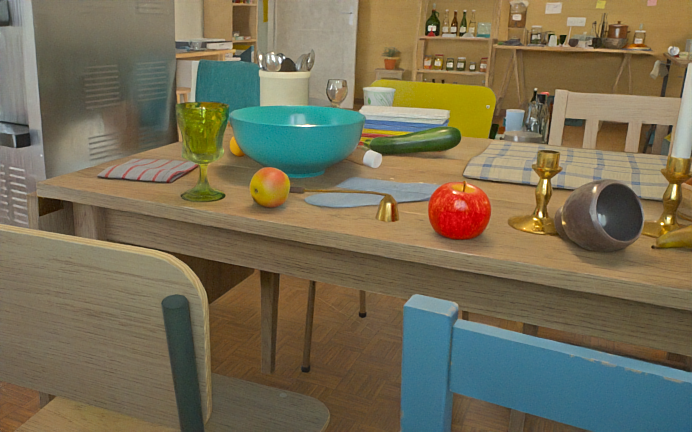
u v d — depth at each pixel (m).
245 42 6.657
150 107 2.617
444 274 0.906
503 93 7.079
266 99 1.586
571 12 6.691
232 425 0.973
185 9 5.961
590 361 0.414
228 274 1.847
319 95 7.608
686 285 0.738
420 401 0.487
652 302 0.744
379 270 0.948
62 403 1.021
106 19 2.355
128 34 2.455
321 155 1.130
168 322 0.556
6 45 2.376
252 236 1.030
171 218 1.020
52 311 0.642
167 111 2.704
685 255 0.832
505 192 1.116
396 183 1.142
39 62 2.151
